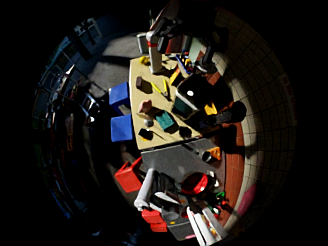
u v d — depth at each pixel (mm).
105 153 1100
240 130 322
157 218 549
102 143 1124
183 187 374
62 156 505
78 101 959
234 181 333
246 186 202
